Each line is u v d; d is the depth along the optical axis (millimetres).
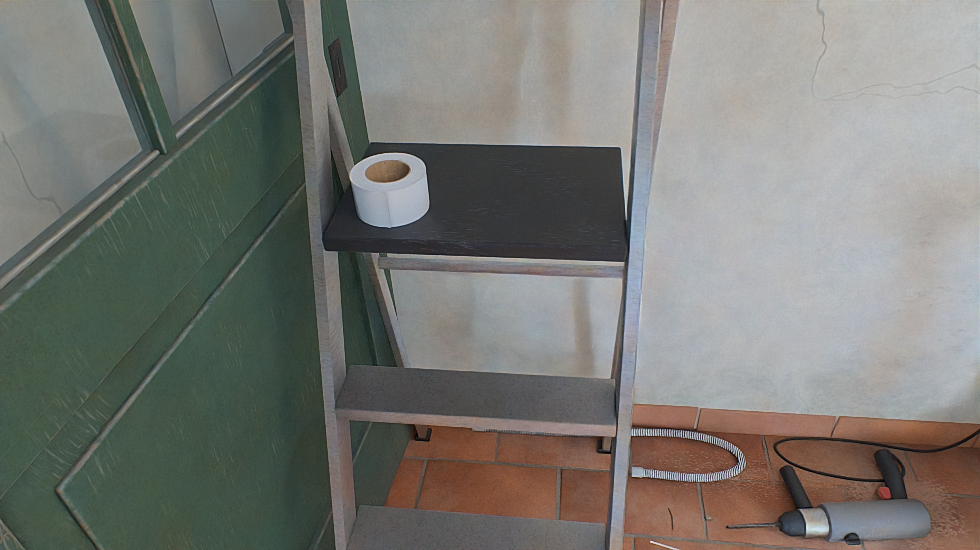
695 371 1546
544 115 1208
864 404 1550
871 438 1605
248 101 835
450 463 1610
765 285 1381
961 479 1526
